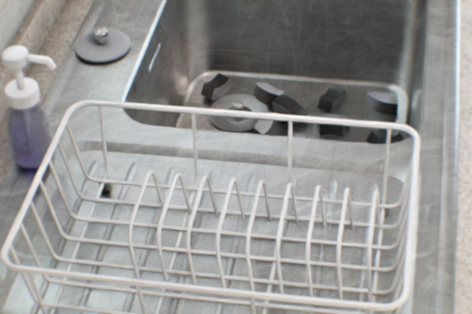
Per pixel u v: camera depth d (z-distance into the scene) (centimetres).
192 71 155.5
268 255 104.9
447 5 137.0
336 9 147.7
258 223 108.4
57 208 111.5
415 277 100.8
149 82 135.0
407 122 146.9
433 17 134.9
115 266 102.1
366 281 101.3
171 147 117.3
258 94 151.1
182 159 116.6
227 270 103.2
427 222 106.4
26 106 109.9
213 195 104.6
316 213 109.1
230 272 103.0
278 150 116.1
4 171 115.8
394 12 146.2
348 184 112.3
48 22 135.6
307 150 115.8
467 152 114.7
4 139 120.1
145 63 132.9
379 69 152.6
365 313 96.0
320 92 153.2
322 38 151.1
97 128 120.5
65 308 98.4
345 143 116.4
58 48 133.7
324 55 152.9
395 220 107.8
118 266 102.0
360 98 151.7
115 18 137.9
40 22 132.7
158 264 104.6
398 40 148.6
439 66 126.7
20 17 129.3
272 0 148.7
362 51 151.2
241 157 115.9
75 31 136.5
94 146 118.6
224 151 116.4
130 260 105.2
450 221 106.1
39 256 106.1
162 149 117.4
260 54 154.8
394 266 99.4
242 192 109.2
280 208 109.9
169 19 143.3
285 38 152.3
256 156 115.7
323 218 104.1
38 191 112.7
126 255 105.7
